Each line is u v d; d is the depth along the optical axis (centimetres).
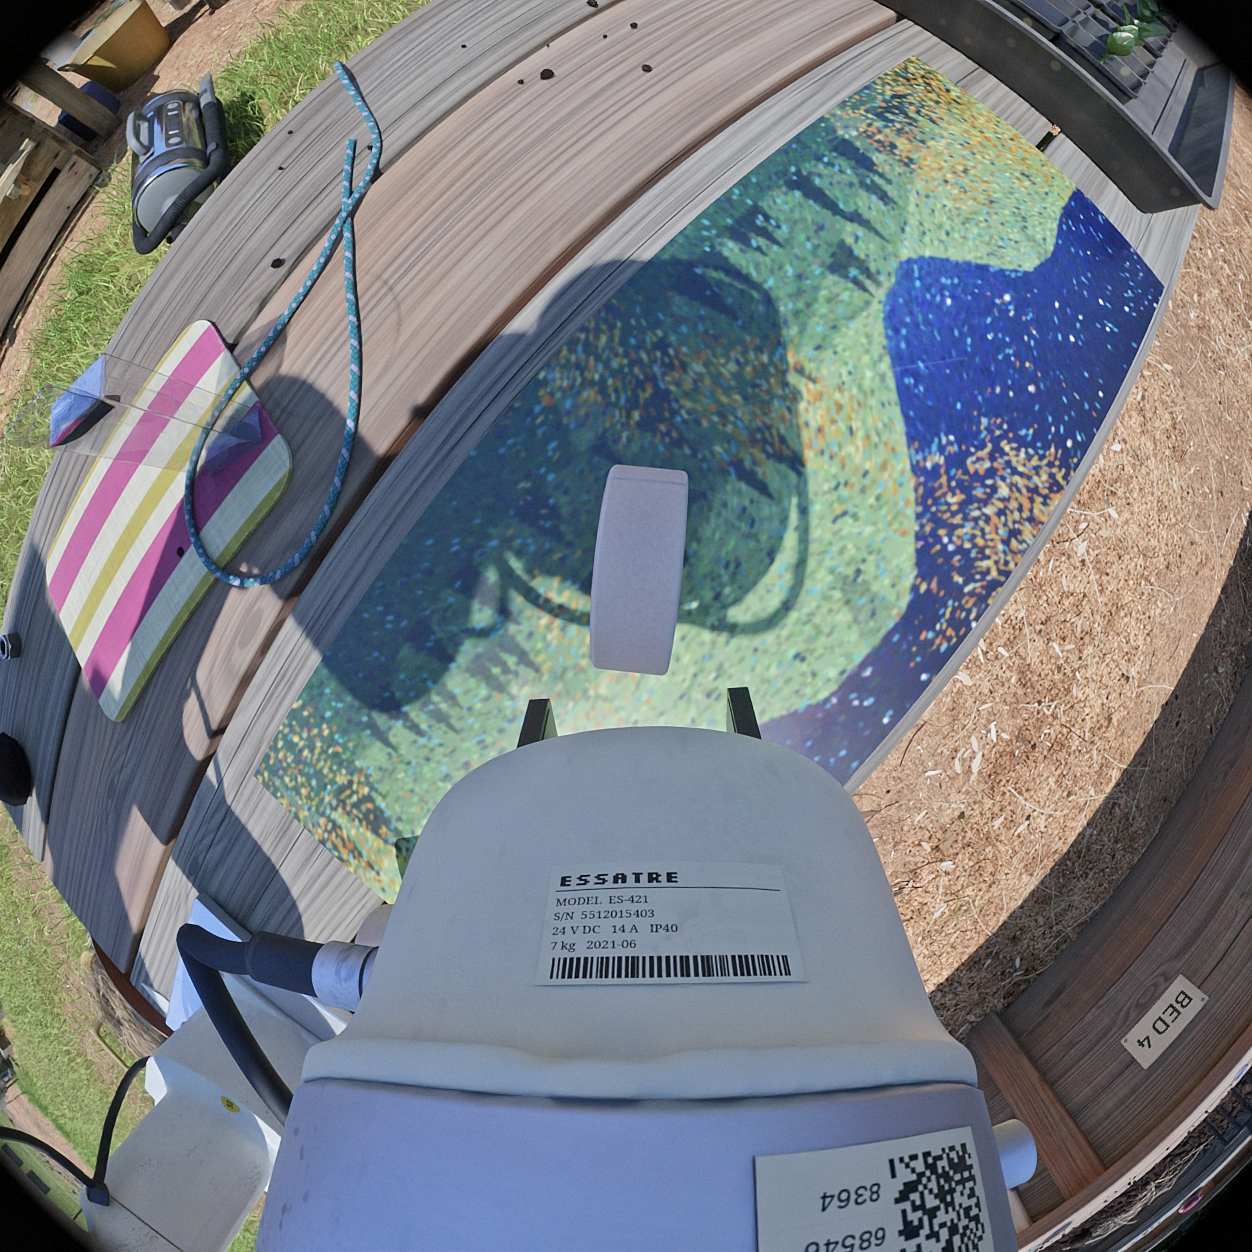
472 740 23.1
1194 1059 39.5
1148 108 16.0
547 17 19.1
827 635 22.0
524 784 7.0
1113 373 19.9
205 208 21.0
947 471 21.1
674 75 19.5
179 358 21.7
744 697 10.4
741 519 21.7
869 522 21.5
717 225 20.4
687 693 22.5
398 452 23.4
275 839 24.4
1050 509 20.9
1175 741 81.7
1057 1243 43.8
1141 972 64.7
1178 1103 35.6
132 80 70.8
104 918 26.5
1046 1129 53.8
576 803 6.4
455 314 21.4
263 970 6.3
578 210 20.7
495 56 19.6
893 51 18.3
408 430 22.7
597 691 22.6
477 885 5.7
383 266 21.3
